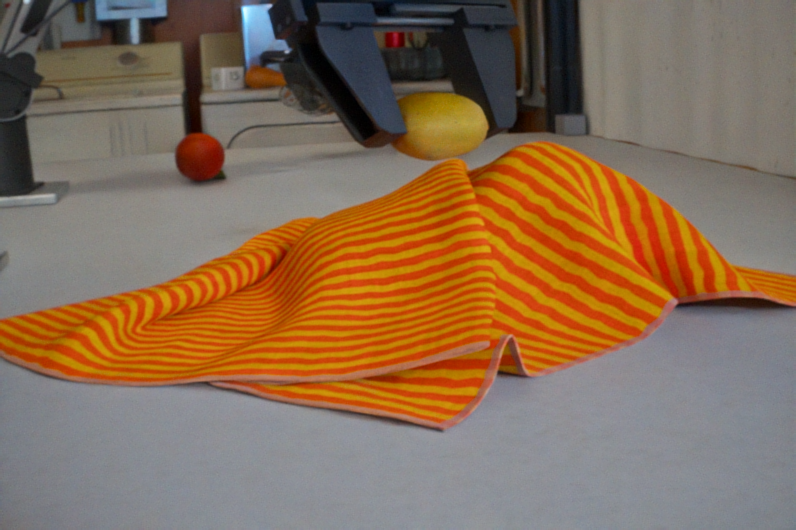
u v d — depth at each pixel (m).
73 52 2.854
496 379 0.452
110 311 0.522
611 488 0.335
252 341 0.510
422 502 0.331
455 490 0.339
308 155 1.436
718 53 1.186
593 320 0.515
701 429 0.382
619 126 1.502
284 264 0.615
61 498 0.339
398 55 2.587
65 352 0.487
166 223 0.904
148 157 1.514
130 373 0.473
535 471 0.352
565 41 1.606
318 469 0.361
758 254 0.688
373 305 0.517
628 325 0.507
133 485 0.349
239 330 0.541
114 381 0.462
